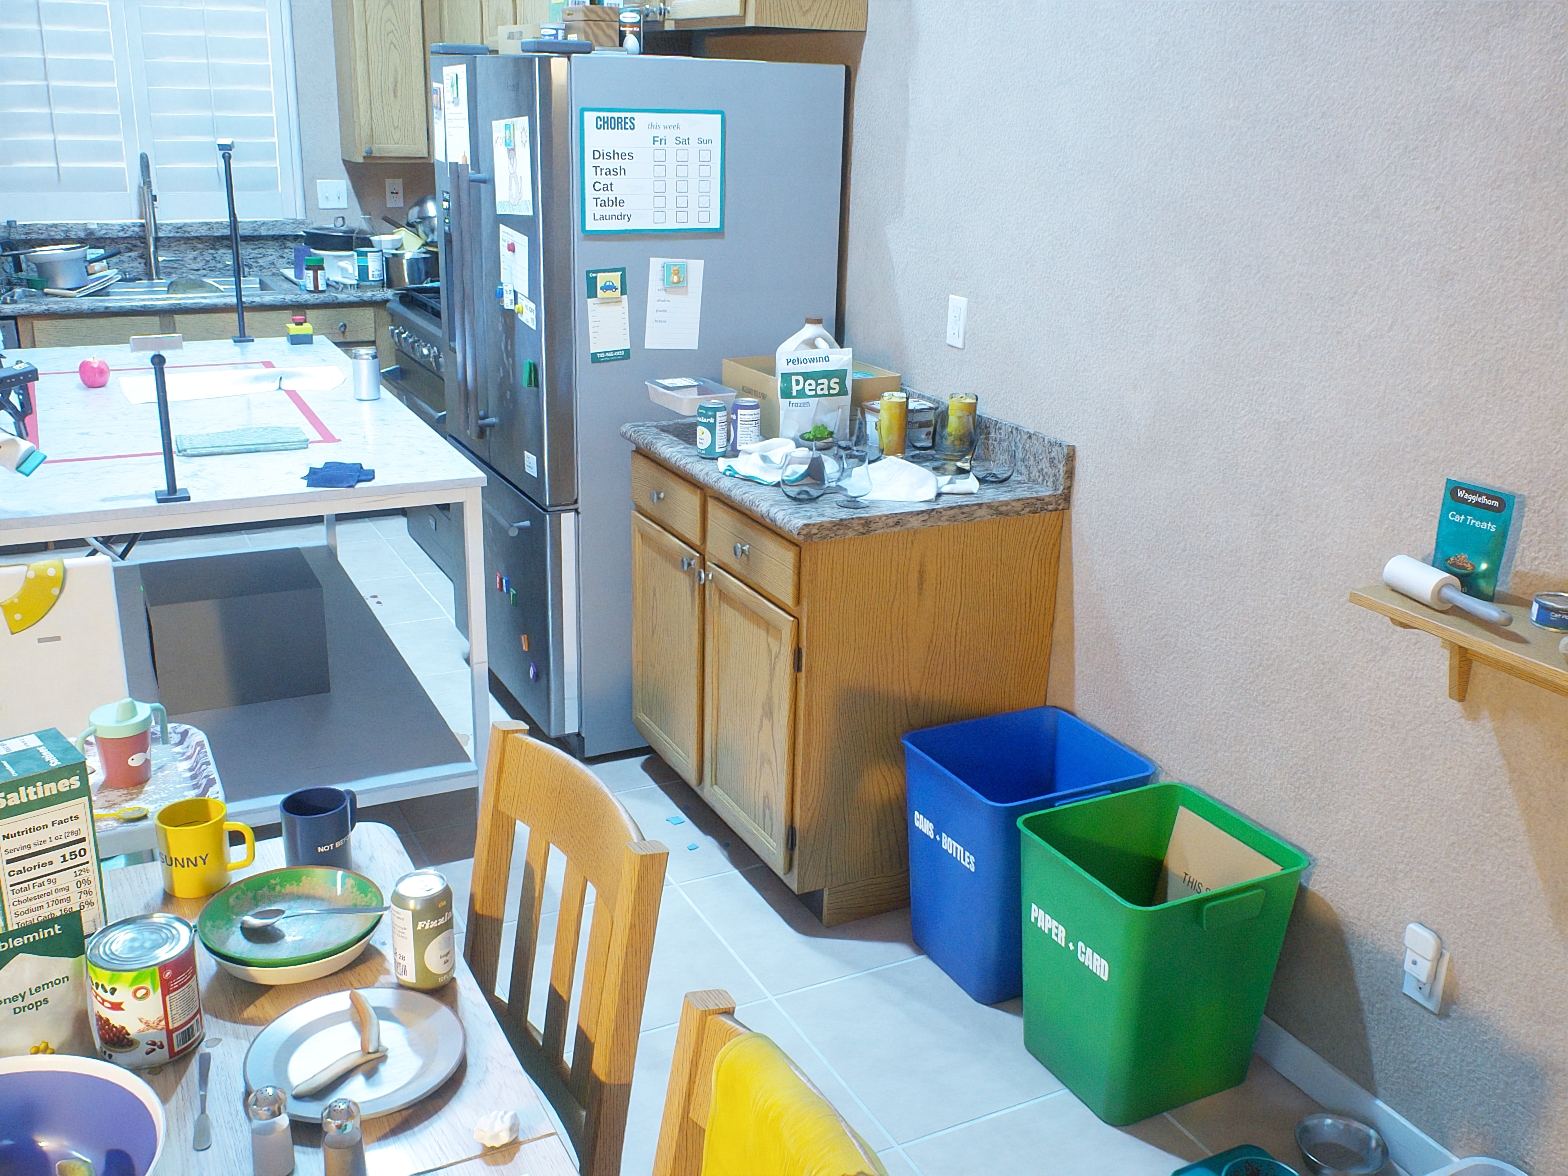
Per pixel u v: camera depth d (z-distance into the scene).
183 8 5.559
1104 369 2.926
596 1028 1.626
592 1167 1.574
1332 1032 2.597
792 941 3.087
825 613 2.895
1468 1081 2.348
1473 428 2.194
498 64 3.467
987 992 2.877
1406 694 2.364
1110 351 2.904
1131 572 2.929
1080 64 2.879
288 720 3.524
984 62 3.154
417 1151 1.369
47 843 1.591
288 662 3.620
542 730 4.054
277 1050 1.481
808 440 3.320
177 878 1.764
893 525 2.887
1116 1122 2.554
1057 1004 2.630
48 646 2.271
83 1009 1.465
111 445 3.259
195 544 5.557
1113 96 2.806
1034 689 3.208
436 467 3.154
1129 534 2.920
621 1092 1.565
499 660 4.108
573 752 3.860
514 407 3.688
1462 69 2.137
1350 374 2.385
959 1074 2.684
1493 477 2.174
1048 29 2.952
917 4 3.351
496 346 3.763
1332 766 2.522
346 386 3.947
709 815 3.609
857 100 3.633
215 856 1.774
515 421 3.695
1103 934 2.461
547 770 1.719
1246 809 2.721
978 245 3.255
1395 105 2.247
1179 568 2.803
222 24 5.640
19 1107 1.308
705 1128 1.252
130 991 1.438
